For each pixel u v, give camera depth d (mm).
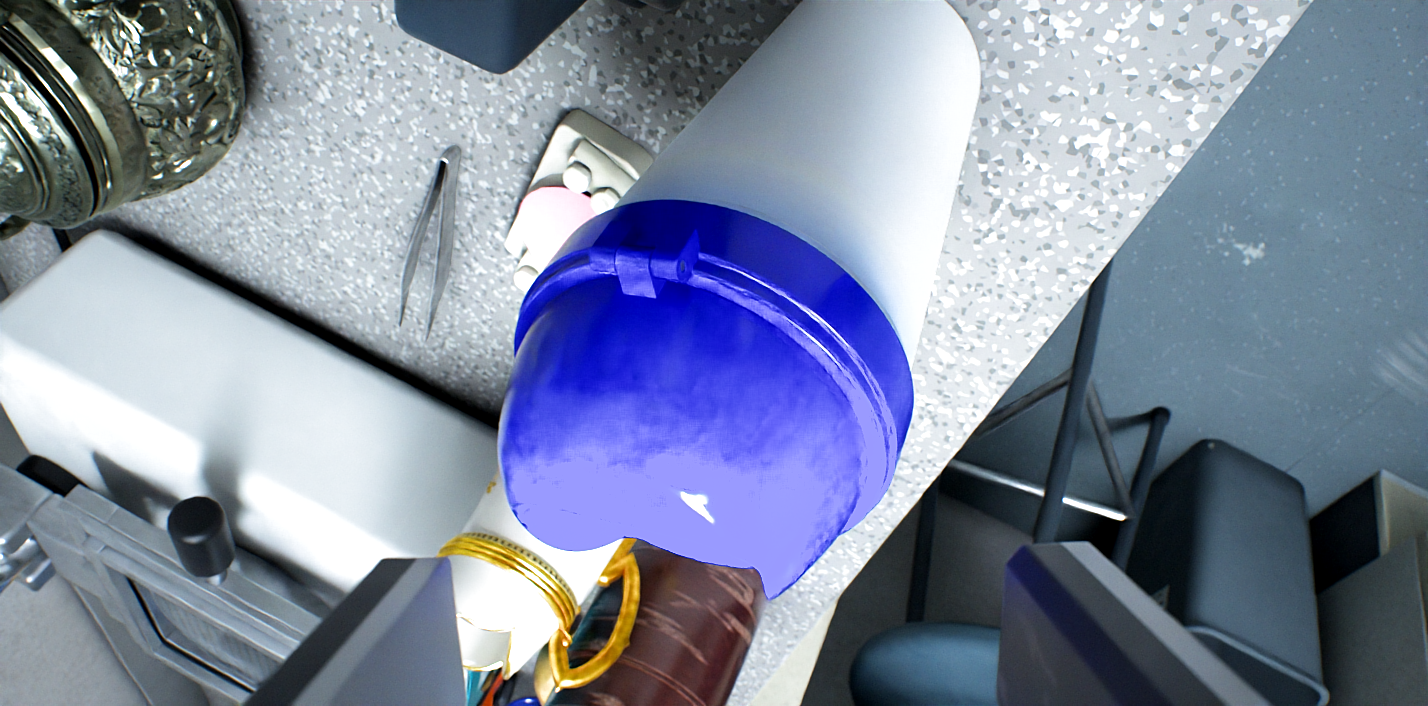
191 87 321
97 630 911
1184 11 232
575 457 152
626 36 299
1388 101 1045
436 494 432
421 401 459
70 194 312
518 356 172
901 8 237
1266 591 1289
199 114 329
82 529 428
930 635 965
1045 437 1598
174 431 419
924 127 212
